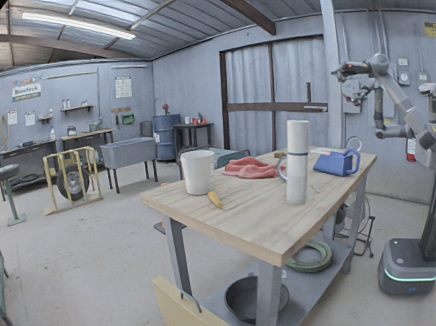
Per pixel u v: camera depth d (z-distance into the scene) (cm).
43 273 147.5
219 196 83.0
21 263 152.4
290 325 92.0
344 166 92.9
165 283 85.2
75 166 295.6
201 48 438.7
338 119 146.0
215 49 415.5
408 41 198.1
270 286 60.0
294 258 138.2
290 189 72.1
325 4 126.7
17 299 108.2
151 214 270.6
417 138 72.1
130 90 535.2
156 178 388.5
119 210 281.9
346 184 85.9
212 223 64.3
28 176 365.8
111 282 152.5
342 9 245.9
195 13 328.5
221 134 453.9
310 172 103.9
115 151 325.3
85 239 210.4
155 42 456.7
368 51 241.7
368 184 285.4
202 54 440.7
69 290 135.4
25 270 144.6
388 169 261.4
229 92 440.3
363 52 247.0
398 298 110.5
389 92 79.6
